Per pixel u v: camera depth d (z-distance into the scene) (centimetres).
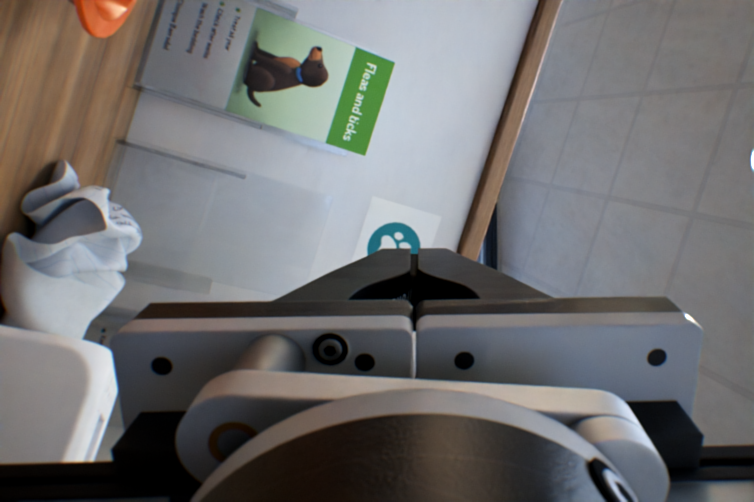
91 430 18.7
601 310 8.4
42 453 16.7
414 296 13.6
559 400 6.4
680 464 7.6
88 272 34.4
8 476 7.4
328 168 57.0
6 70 22.9
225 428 6.0
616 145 299.6
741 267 208.7
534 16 62.4
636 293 254.5
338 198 57.8
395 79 58.1
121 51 39.5
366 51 53.5
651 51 295.2
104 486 7.2
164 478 7.3
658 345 8.0
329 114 52.9
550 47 404.1
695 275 227.0
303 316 8.1
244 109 50.0
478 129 62.1
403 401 5.2
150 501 7.0
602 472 5.2
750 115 224.8
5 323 30.2
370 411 5.1
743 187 218.0
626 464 5.9
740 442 189.8
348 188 58.0
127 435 7.4
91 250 34.2
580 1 382.6
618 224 279.6
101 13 22.5
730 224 218.6
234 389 6.0
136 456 7.1
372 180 58.8
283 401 5.9
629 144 289.8
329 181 57.3
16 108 25.1
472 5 59.8
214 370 7.8
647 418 7.8
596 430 5.9
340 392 6.1
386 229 60.1
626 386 8.2
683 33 276.1
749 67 232.3
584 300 8.7
